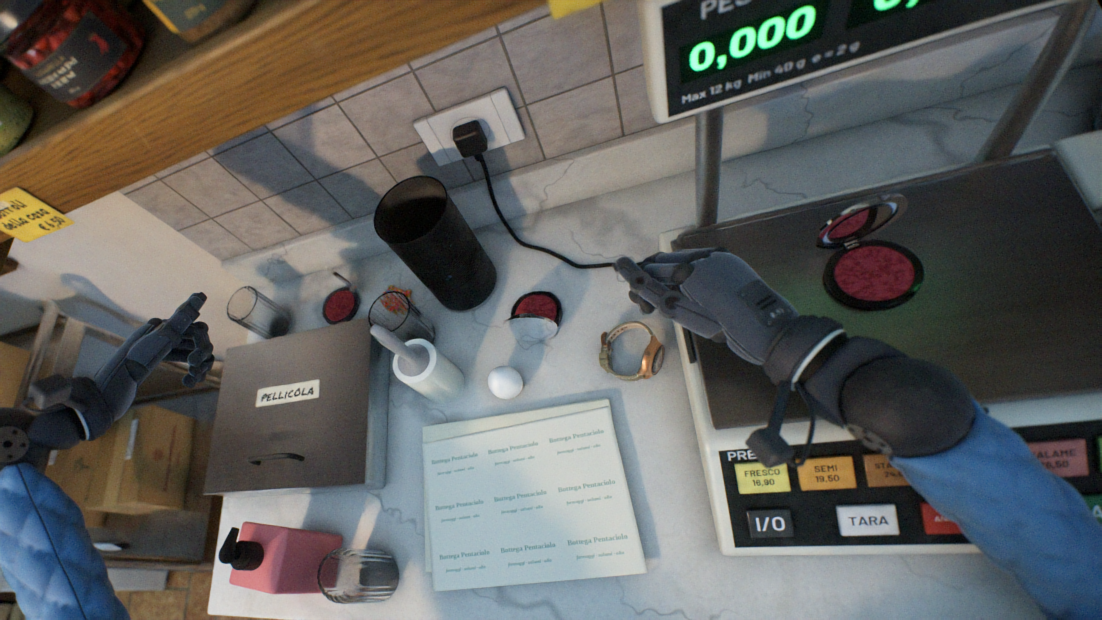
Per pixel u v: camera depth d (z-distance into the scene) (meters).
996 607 0.442
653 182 0.738
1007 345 0.420
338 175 0.760
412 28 0.303
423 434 0.737
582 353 0.694
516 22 0.544
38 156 0.400
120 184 0.428
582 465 0.626
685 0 0.332
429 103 0.641
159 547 1.315
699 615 0.534
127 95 0.351
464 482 0.684
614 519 0.589
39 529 0.442
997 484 0.337
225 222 0.864
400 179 0.766
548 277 0.758
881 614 0.473
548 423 0.663
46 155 0.399
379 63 0.324
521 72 0.599
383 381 0.796
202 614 1.895
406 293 0.856
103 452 1.330
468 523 0.662
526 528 0.628
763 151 0.683
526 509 0.636
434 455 0.717
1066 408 0.403
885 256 0.478
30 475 0.447
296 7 0.293
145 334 0.551
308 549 0.680
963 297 0.445
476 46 0.570
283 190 0.791
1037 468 0.338
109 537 1.409
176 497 1.314
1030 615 0.431
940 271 0.459
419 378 0.674
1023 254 0.437
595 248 0.741
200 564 1.210
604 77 0.602
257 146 0.710
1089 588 0.333
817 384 0.394
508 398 0.693
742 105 0.624
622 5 0.524
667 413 0.619
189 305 0.569
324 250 0.911
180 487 1.332
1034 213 0.444
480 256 0.731
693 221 0.691
